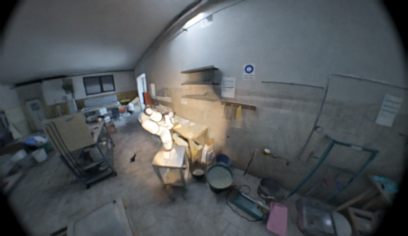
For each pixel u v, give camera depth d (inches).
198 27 47.09
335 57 12.23
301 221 12.36
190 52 57.82
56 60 43.11
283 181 33.57
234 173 50.61
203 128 60.35
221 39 40.63
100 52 78.73
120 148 70.62
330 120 17.53
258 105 38.13
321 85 18.33
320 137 20.77
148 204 30.98
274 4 18.90
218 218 26.69
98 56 86.83
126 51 101.48
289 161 29.10
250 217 24.74
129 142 82.00
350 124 11.74
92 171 35.52
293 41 20.79
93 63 102.61
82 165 28.41
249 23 28.93
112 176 41.17
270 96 33.42
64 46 34.67
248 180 44.77
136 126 121.13
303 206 16.29
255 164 44.94
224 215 27.75
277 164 35.65
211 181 38.43
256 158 43.94
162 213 27.99
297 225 14.13
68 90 100.88
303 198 19.12
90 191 26.11
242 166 51.77
